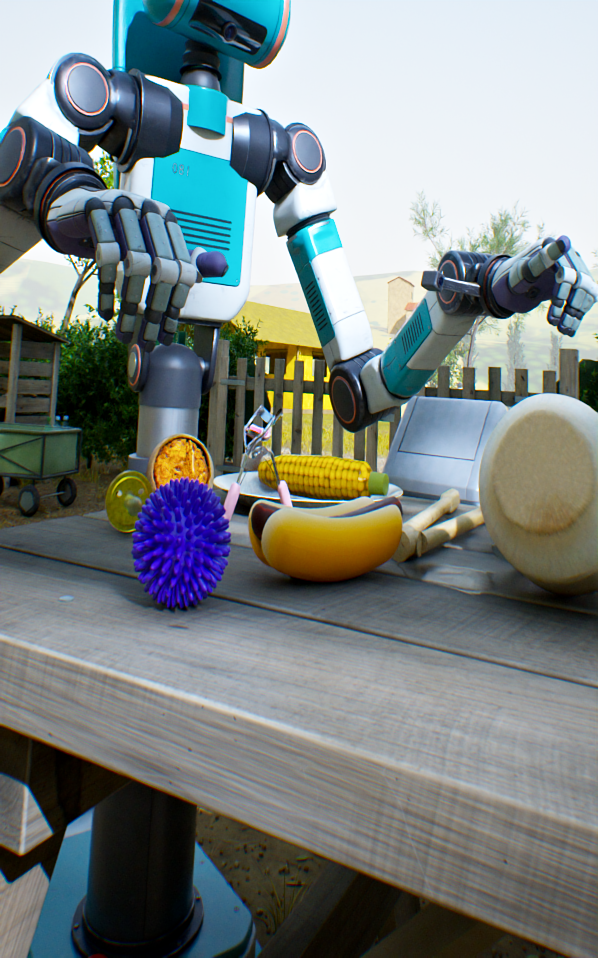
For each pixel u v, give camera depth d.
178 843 1.039
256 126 1.175
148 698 0.365
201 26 1.099
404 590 0.559
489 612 0.515
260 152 1.172
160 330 0.543
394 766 0.302
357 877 0.861
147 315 0.527
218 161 1.145
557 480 0.510
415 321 1.038
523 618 0.506
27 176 0.628
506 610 0.522
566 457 0.512
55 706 0.394
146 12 1.105
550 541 0.504
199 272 0.560
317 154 1.251
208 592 0.483
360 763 0.309
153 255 0.528
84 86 1.012
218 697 0.353
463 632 0.469
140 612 0.472
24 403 6.619
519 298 0.857
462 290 0.895
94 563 0.587
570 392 5.021
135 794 1.017
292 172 1.222
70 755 0.467
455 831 0.287
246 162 1.162
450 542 0.747
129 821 1.014
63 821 0.461
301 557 0.539
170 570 0.470
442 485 2.054
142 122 1.052
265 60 1.193
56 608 0.471
